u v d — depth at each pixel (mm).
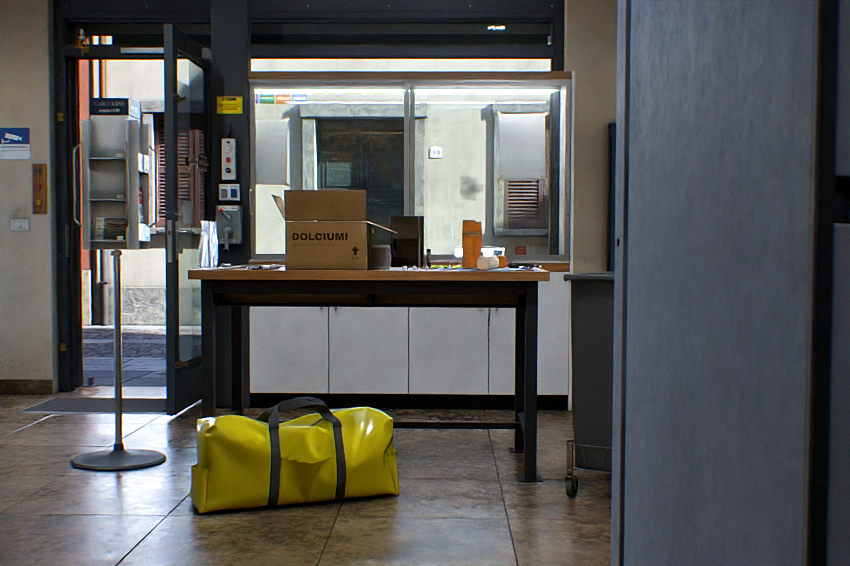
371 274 4325
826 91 844
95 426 5639
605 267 6695
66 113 6858
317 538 3530
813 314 859
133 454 4763
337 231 4360
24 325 6793
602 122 6653
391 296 4483
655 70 1536
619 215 1875
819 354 854
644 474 1606
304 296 4491
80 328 7172
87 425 5669
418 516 3817
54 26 6801
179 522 3723
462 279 4318
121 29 7043
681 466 1354
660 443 1487
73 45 6813
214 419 3918
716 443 1179
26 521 3729
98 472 4522
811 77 877
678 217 1379
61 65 6810
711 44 1210
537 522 3742
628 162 1830
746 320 1064
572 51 6636
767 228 995
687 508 1319
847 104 849
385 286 4381
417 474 4506
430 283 4377
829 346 854
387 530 3631
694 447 1284
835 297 856
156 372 7958
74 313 7121
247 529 3636
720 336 1164
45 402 6422
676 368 1386
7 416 5947
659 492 1492
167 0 6776
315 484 3943
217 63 6171
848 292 855
